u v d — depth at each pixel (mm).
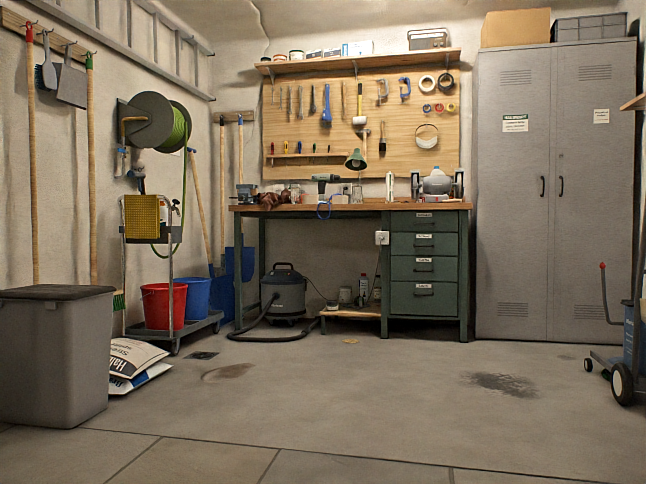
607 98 2935
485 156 3101
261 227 3860
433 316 3106
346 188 3686
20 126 2154
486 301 3132
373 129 3670
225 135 3983
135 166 2994
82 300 1800
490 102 3083
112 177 2777
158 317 2806
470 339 3151
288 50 3832
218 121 3957
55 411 1780
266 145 3862
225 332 3365
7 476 1450
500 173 3085
